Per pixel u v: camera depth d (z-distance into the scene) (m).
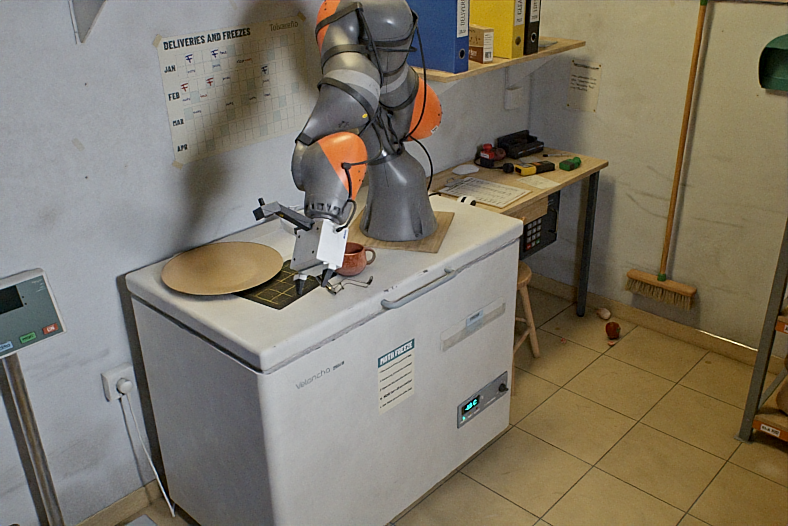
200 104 2.180
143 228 2.160
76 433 2.190
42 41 1.812
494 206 2.725
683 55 2.897
